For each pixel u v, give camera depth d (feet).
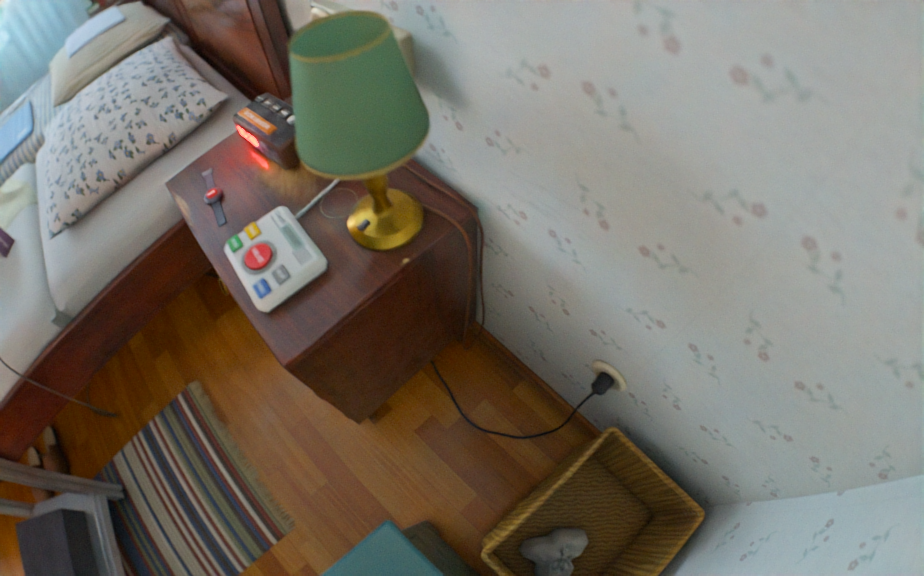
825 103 0.733
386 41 1.277
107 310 2.766
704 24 0.850
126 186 2.824
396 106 1.444
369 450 3.518
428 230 2.252
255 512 3.201
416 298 2.506
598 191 1.627
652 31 0.980
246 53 3.090
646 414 2.568
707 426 2.086
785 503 1.817
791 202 0.990
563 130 1.538
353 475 3.412
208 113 2.966
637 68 1.109
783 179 0.968
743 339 1.491
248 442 3.519
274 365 3.878
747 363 1.549
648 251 1.631
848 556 1.068
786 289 1.183
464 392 3.761
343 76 1.258
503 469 3.437
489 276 3.008
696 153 1.159
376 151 1.512
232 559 2.978
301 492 3.326
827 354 1.167
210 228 2.303
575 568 2.992
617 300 2.026
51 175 2.489
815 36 0.645
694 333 1.719
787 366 1.365
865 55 0.573
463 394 3.752
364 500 3.312
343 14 1.374
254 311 2.041
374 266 2.153
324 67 1.224
